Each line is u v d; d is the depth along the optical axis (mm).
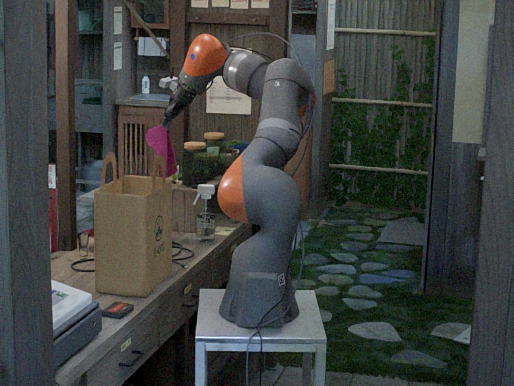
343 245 6649
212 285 3544
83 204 7617
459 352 4786
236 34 4295
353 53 7490
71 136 3339
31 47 2038
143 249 2929
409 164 7536
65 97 3295
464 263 5554
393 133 7519
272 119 2904
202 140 4443
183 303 3237
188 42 4364
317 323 2824
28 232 2133
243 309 2761
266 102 2945
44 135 2129
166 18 7464
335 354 4738
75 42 6113
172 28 4315
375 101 7495
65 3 3223
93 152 8266
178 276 3180
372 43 7431
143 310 2871
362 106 7538
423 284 5714
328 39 7152
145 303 2914
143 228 2914
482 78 5308
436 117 5551
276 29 4189
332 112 7629
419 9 7279
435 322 5203
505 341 1900
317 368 2726
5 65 2063
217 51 3241
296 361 4641
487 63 5269
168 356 3479
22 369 2216
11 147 2100
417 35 7306
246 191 2752
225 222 3878
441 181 5471
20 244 2145
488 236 1860
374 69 7470
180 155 4433
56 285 2629
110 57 7352
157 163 2985
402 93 7435
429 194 5592
